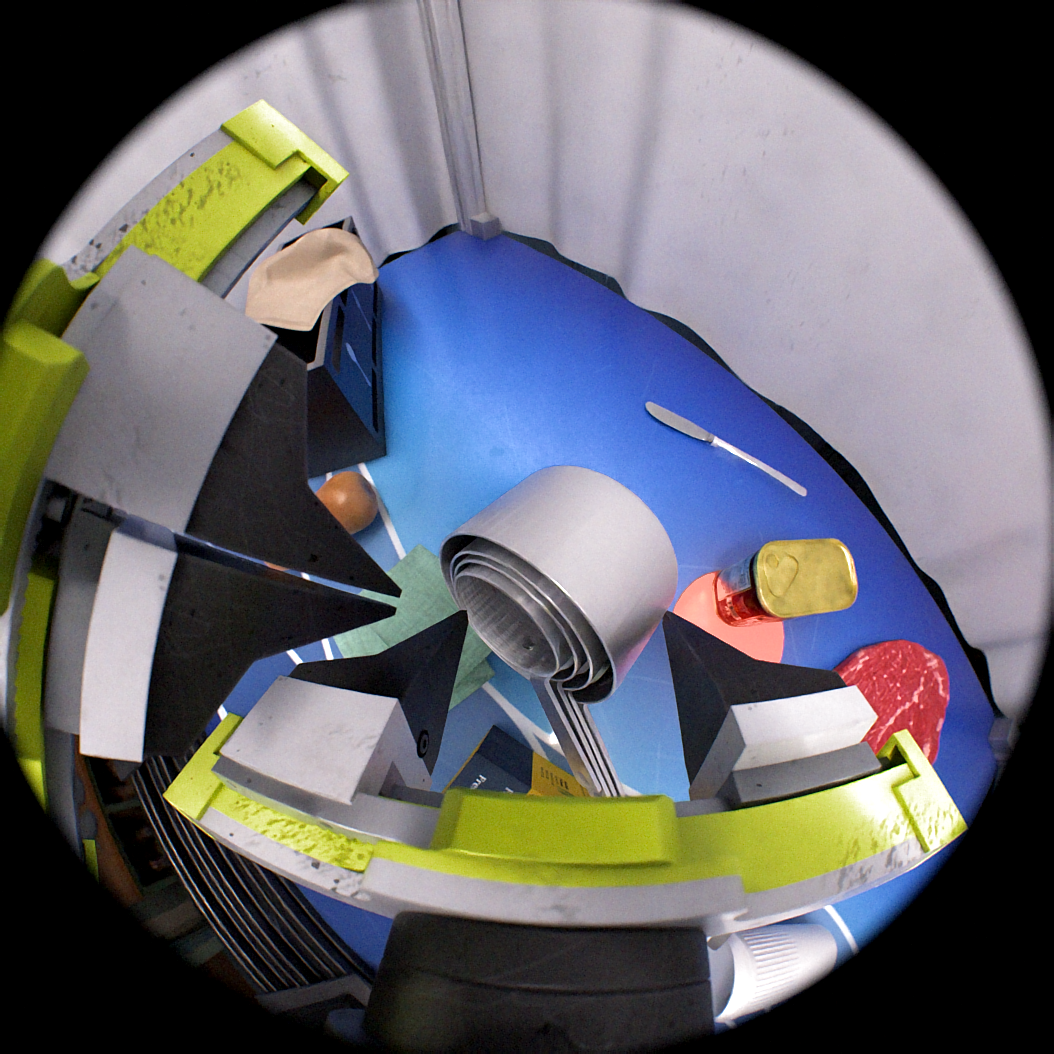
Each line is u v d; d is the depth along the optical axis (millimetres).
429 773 90
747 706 65
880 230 143
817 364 289
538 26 182
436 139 393
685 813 57
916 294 155
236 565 58
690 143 212
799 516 316
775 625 282
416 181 432
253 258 58
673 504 330
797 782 52
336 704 74
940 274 125
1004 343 105
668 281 377
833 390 295
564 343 412
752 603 231
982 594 205
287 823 53
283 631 63
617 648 98
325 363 241
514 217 493
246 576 54
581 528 106
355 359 314
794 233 210
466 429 375
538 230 498
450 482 354
